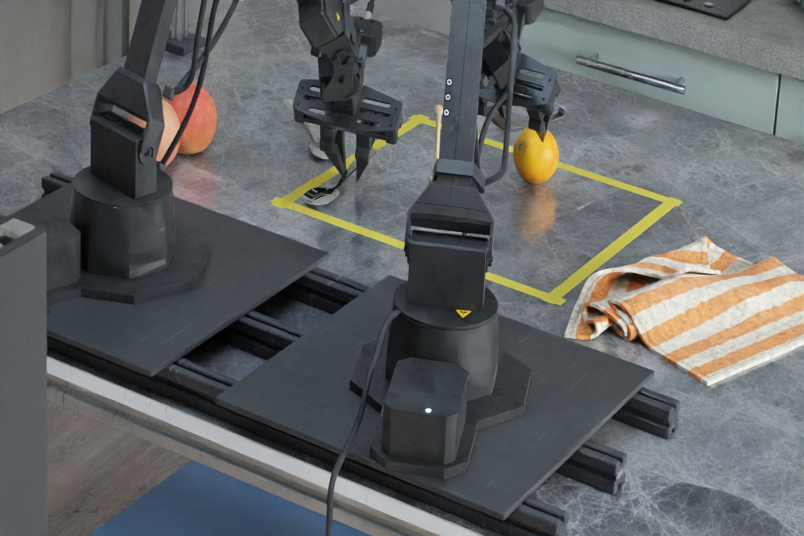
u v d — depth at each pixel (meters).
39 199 2.954
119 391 2.642
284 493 2.570
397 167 3.265
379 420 2.519
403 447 2.448
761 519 2.520
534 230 3.123
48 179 3.027
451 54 2.631
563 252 3.071
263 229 2.941
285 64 3.572
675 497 2.543
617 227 3.159
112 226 2.740
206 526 3.739
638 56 3.786
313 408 2.550
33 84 5.053
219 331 2.700
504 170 2.620
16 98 5.085
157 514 3.756
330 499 2.425
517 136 3.409
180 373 2.606
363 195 3.169
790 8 3.792
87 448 4.438
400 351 2.573
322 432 2.505
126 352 2.620
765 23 3.714
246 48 3.615
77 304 2.711
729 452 2.643
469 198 2.581
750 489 2.574
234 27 3.692
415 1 4.470
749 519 2.517
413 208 2.578
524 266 3.021
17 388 1.105
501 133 3.413
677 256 3.054
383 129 3.092
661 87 3.732
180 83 2.775
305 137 3.327
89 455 4.416
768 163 3.413
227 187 3.148
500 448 2.513
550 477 2.554
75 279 2.733
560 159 3.349
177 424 2.610
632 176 3.320
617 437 2.648
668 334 2.869
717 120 3.544
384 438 2.456
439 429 2.437
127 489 4.323
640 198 3.253
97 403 2.687
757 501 2.553
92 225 2.744
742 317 2.929
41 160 3.165
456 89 2.620
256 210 3.092
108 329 2.664
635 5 3.732
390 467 2.448
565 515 2.419
